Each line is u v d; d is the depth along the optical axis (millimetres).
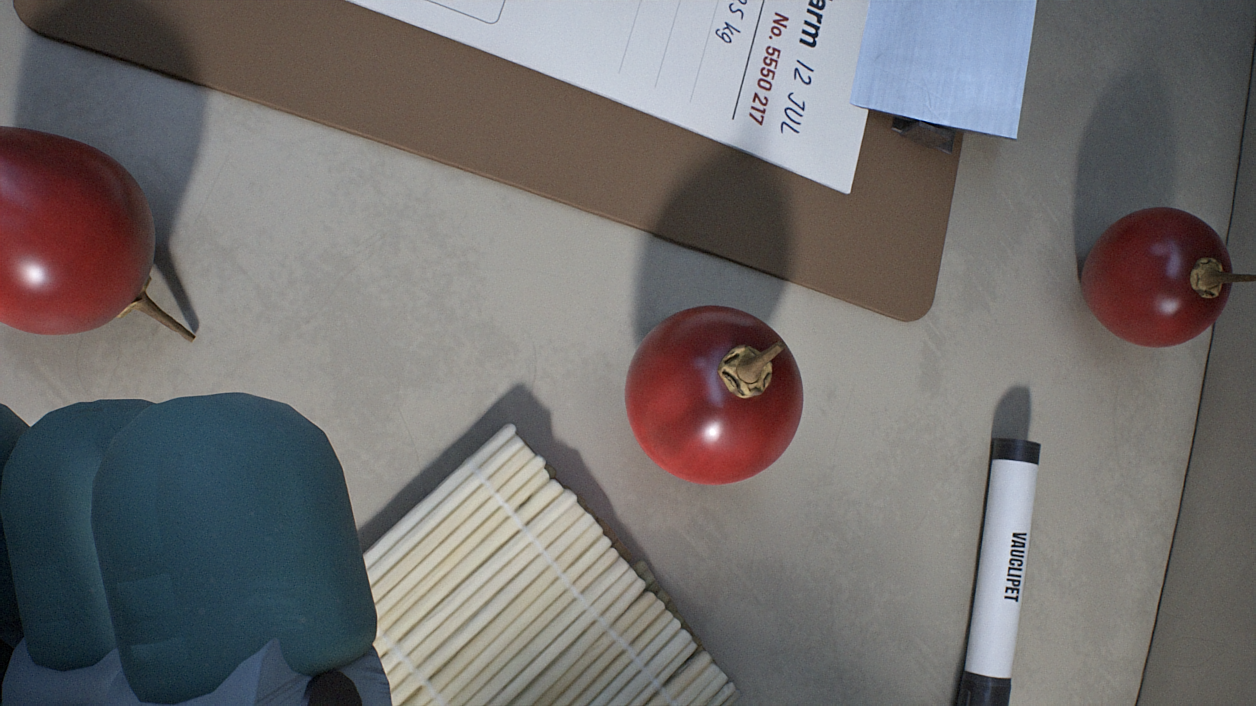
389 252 291
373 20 291
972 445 350
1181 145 397
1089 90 383
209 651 68
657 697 296
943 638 340
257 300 278
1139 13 396
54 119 264
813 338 333
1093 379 370
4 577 88
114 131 269
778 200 329
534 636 288
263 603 70
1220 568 350
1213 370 385
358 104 288
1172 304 319
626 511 307
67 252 219
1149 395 379
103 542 71
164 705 69
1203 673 341
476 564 283
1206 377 388
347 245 287
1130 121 388
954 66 339
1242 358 373
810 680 322
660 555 310
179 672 68
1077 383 368
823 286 332
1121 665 365
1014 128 330
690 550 313
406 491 287
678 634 300
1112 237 336
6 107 260
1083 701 358
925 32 342
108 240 226
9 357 255
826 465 330
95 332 263
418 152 293
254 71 279
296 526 73
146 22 270
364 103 289
